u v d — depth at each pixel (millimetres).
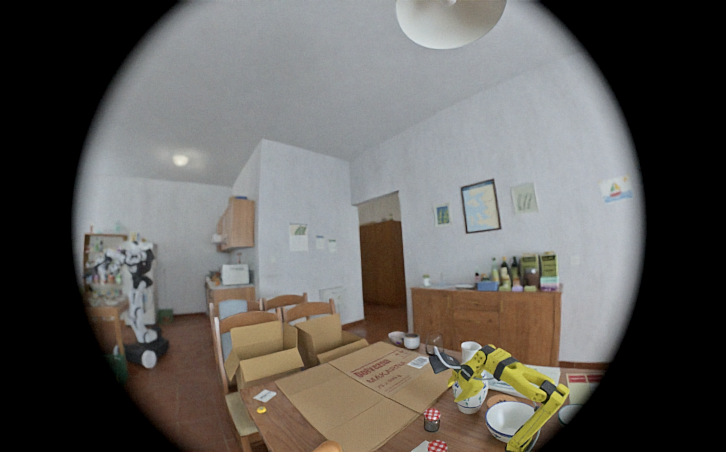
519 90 1904
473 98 2329
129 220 3501
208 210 4690
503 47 1561
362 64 1895
